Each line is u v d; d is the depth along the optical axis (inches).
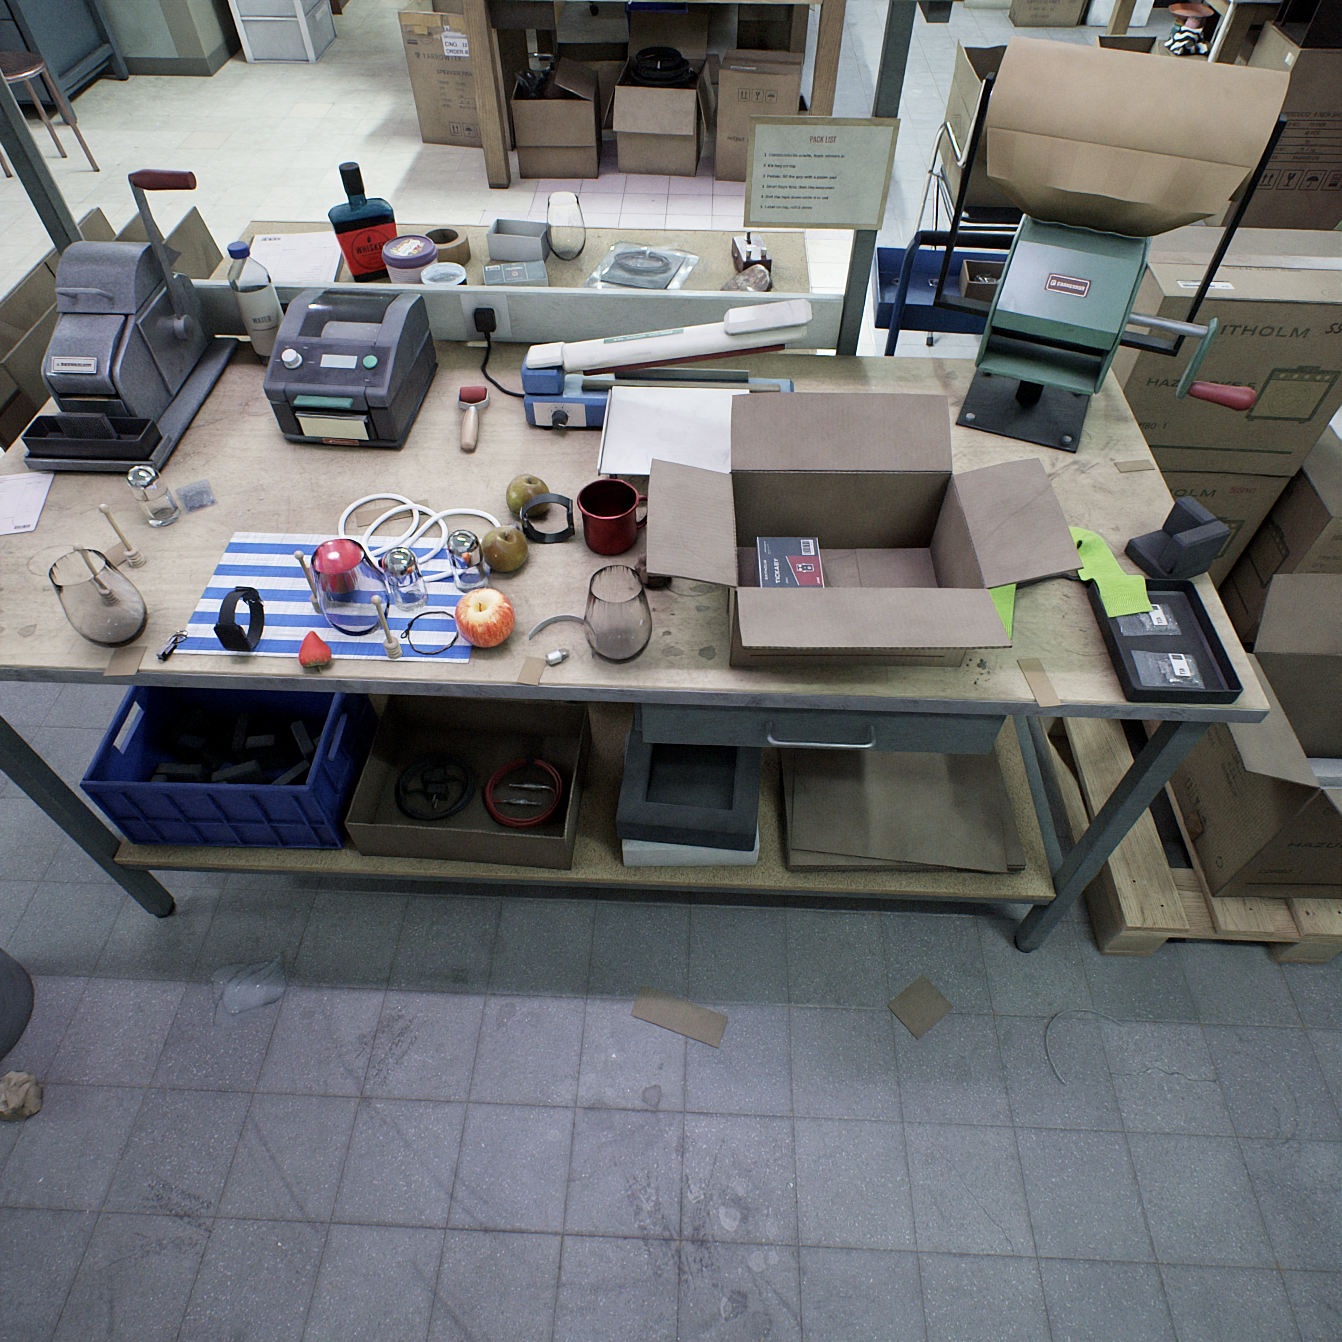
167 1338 57.69
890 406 50.00
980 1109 66.30
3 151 173.68
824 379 65.05
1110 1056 68.66
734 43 213.25
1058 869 65.92
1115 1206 62.40
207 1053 68.72
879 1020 70.34
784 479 49.71
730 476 49.25
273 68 202.32
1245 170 48.07
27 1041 69.26
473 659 48.41
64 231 62.41
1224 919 69.65
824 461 49.46
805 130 55.38
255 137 178.06
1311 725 72.68
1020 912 75.98
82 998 71.33
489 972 72.69
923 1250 60.75
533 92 158.47
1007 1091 67.08
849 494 50.47
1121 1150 64.60
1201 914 70.82
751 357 66.84
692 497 47.36
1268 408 74.12
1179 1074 67.85
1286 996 71.56
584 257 82.89
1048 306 53.06
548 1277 59.77
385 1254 60.57
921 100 190.78
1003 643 40.38
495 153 158.81
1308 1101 66.67
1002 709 47.32
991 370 56.42
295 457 59.31
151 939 74.40
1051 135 50.51
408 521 55.37
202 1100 66.62
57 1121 65.71
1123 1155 64.40
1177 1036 69.60
